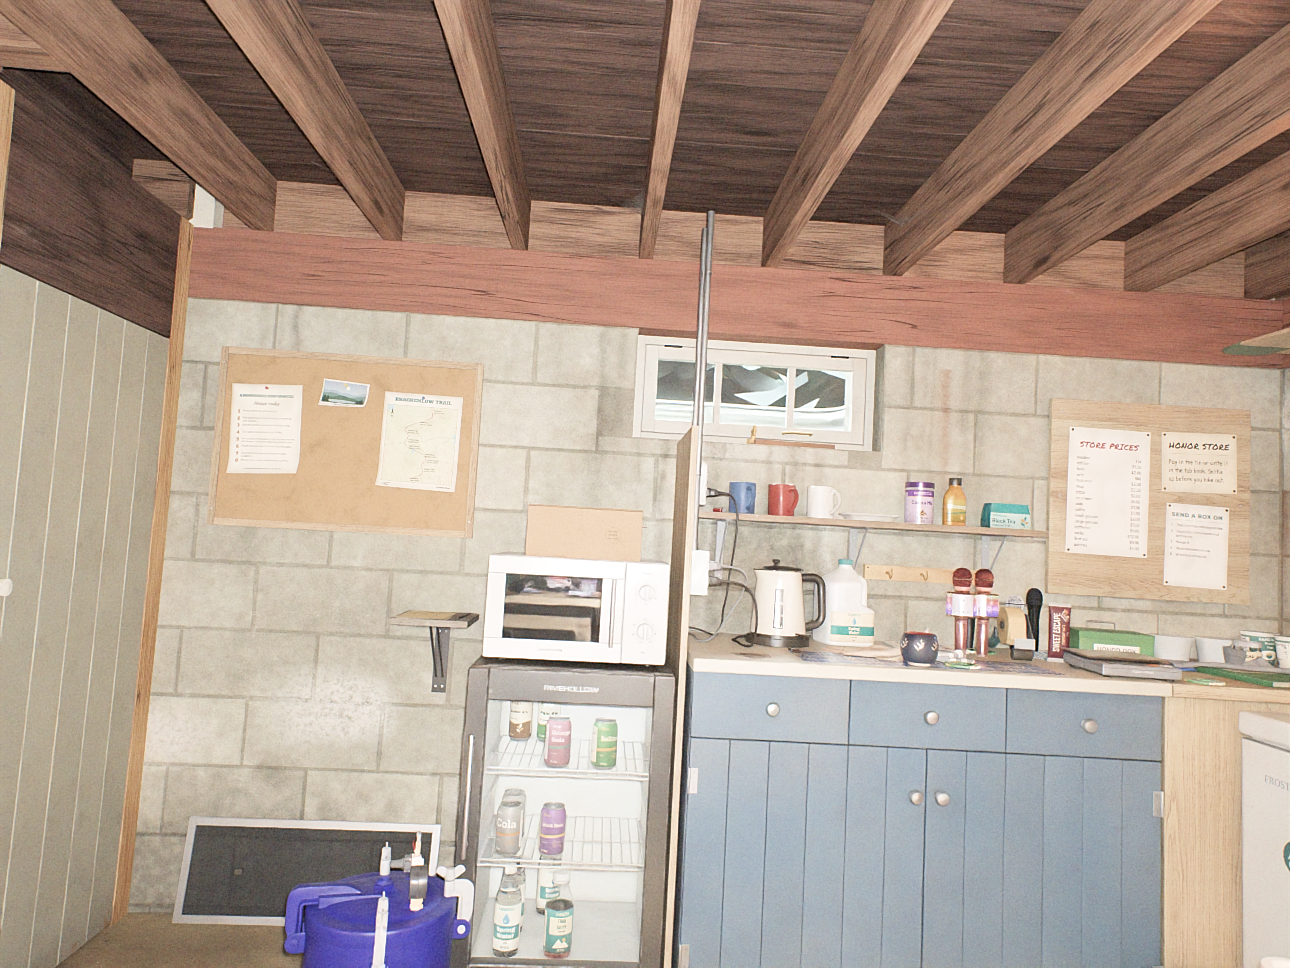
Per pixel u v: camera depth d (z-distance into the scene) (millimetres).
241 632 2619
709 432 2821
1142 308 2815
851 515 2573
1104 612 2747
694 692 2094
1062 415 2741
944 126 2176
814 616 2600
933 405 2765
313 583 2637
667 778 2064
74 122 2354
